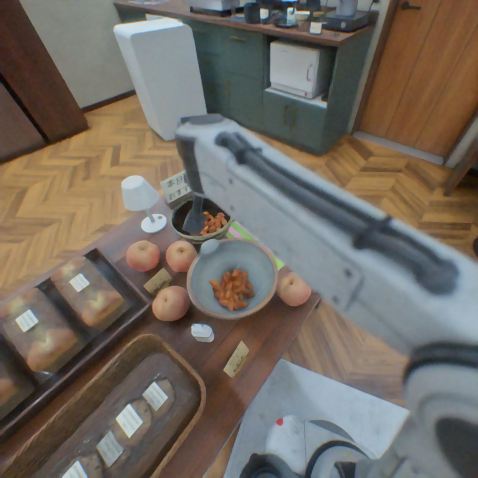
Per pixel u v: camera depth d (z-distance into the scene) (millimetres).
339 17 1711
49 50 2415
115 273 638
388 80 2149
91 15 2539
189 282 513
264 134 2541
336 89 1871
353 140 2468
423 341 88
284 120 2155
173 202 801
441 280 81
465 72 1821
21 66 2006
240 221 169
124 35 1861
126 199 631
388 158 2260
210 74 2417
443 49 1819
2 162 2240
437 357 79
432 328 83
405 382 96
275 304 588
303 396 553
